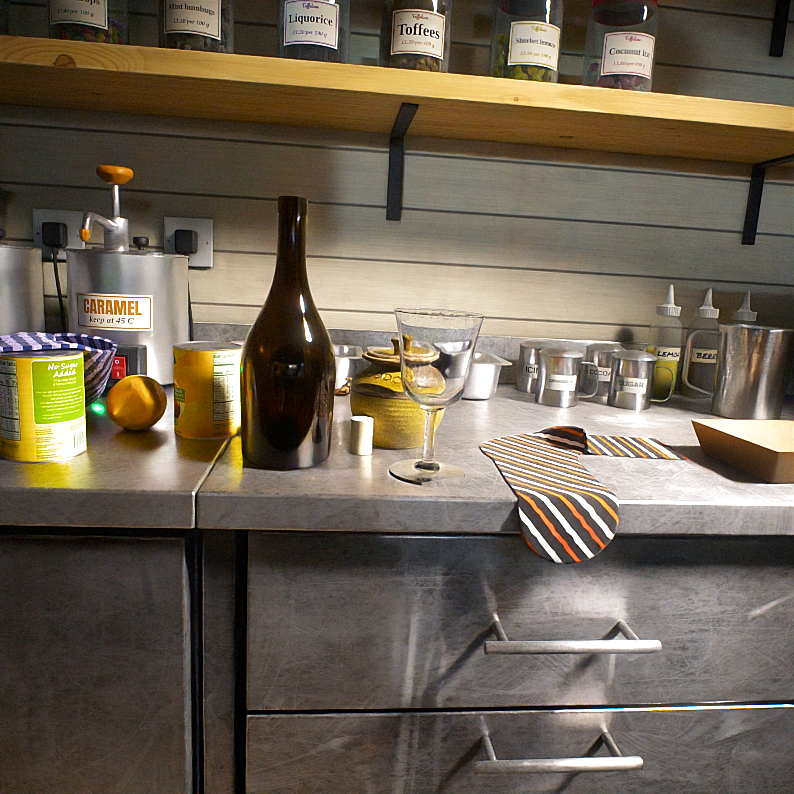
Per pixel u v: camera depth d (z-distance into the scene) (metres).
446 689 0.613
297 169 1.094
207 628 0.583
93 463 0.590
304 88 0.850
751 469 0.670
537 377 1.015
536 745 0.635
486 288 1.165
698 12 1.106
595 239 1.167
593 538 0.565
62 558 0.542
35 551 0.538
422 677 0.607
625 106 0.885
